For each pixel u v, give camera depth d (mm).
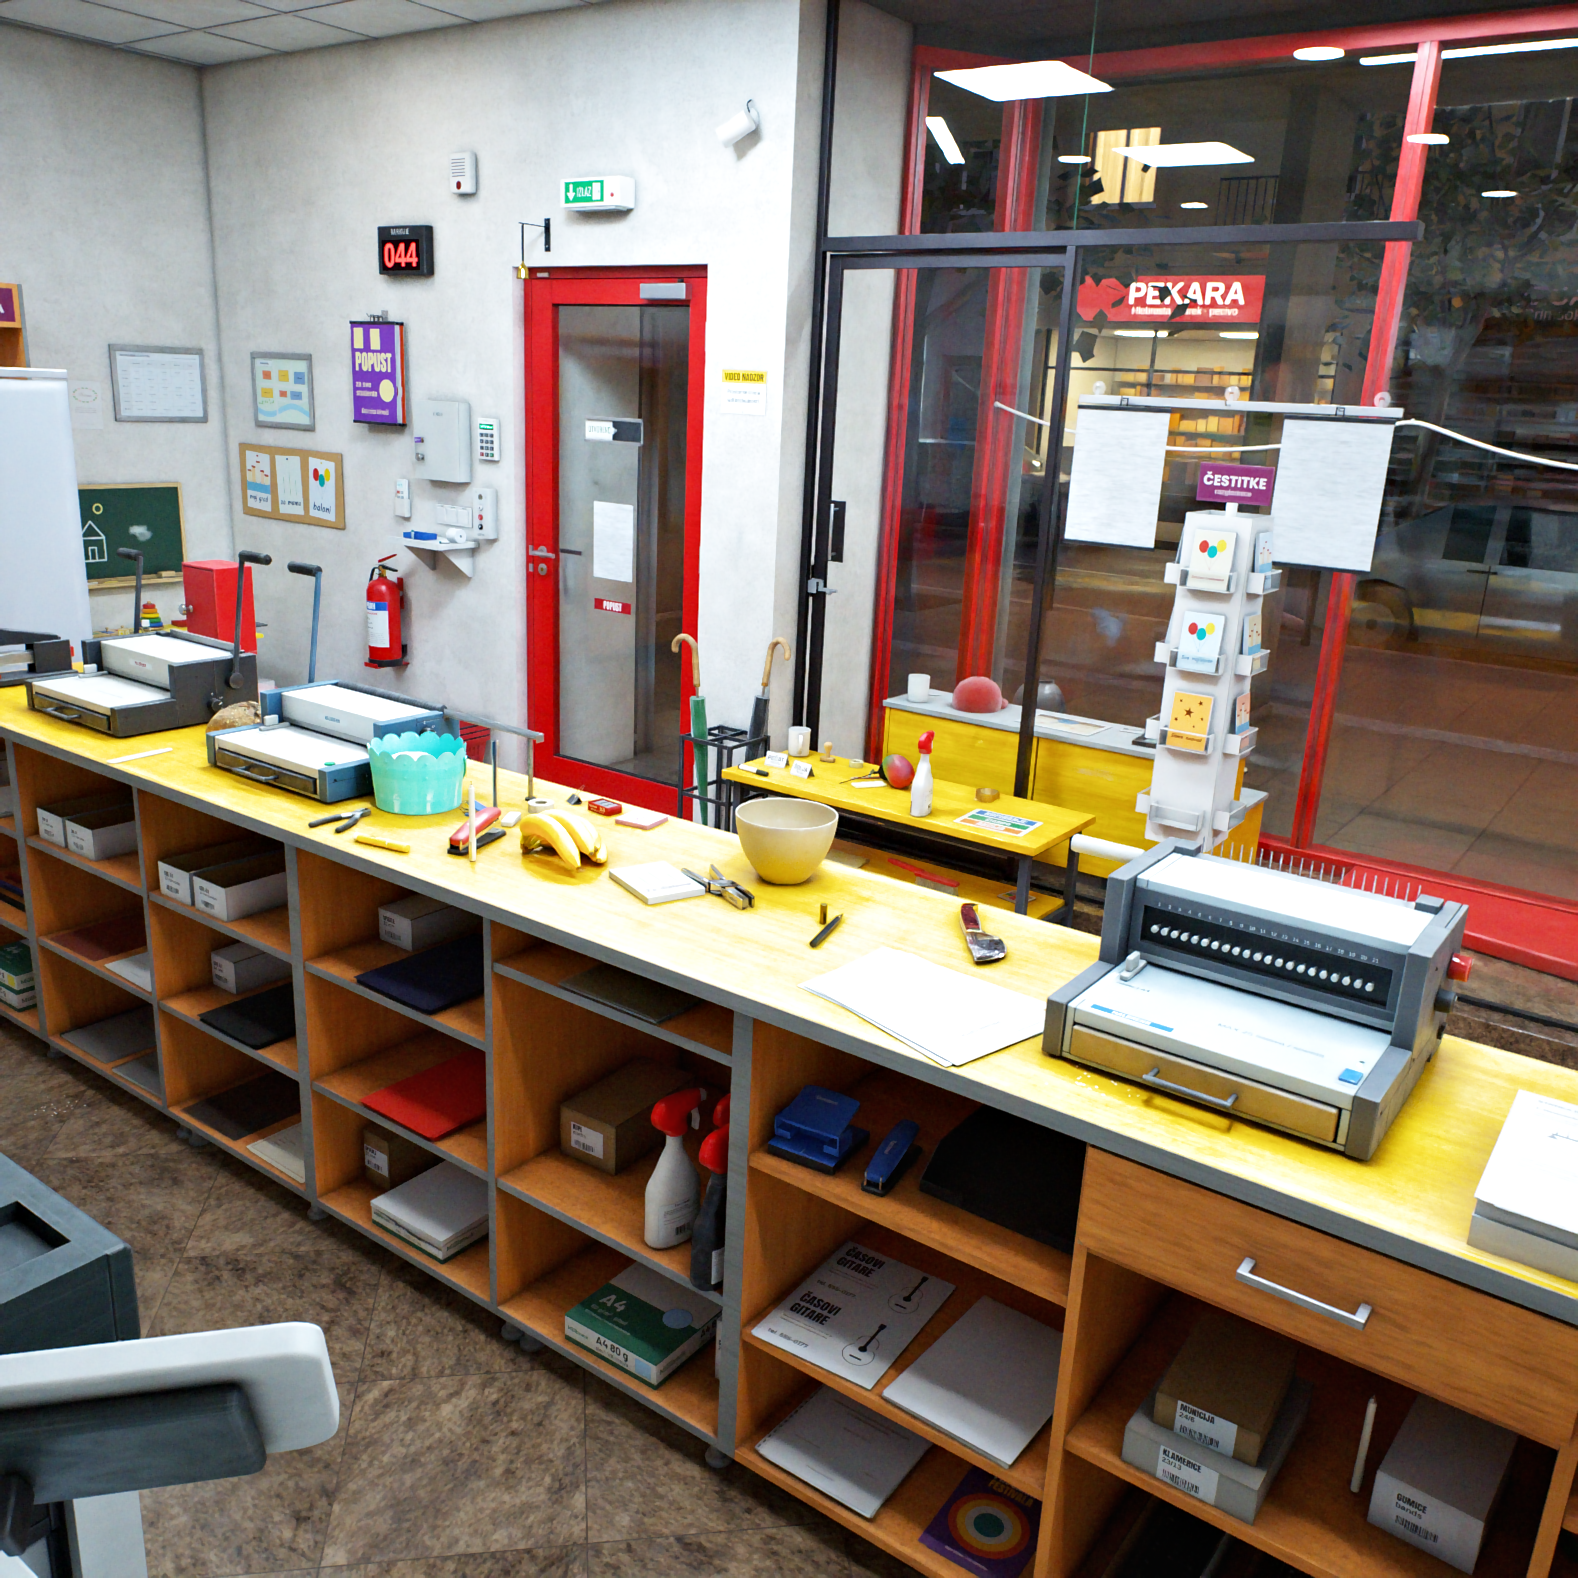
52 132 5790
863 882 2421
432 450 5728
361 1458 2258
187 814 3003
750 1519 2174
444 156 5441
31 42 5656
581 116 4993
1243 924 1816
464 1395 2408
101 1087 3364
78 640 4063
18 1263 1222
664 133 4791
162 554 6551
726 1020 2137
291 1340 755
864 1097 2225
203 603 3869
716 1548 2117
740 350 4789
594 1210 2348
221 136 6243
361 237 5826
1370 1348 1502
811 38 4461
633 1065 2644
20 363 5635
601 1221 2318
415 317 5730
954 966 2083
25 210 5767
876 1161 1974
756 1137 2051
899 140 4976
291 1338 756
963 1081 1749
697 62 4651
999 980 2040
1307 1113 1607
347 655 6483
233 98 6137
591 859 2448
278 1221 2871
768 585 4927
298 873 2602
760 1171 2081
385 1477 2222
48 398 3855
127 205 6100
